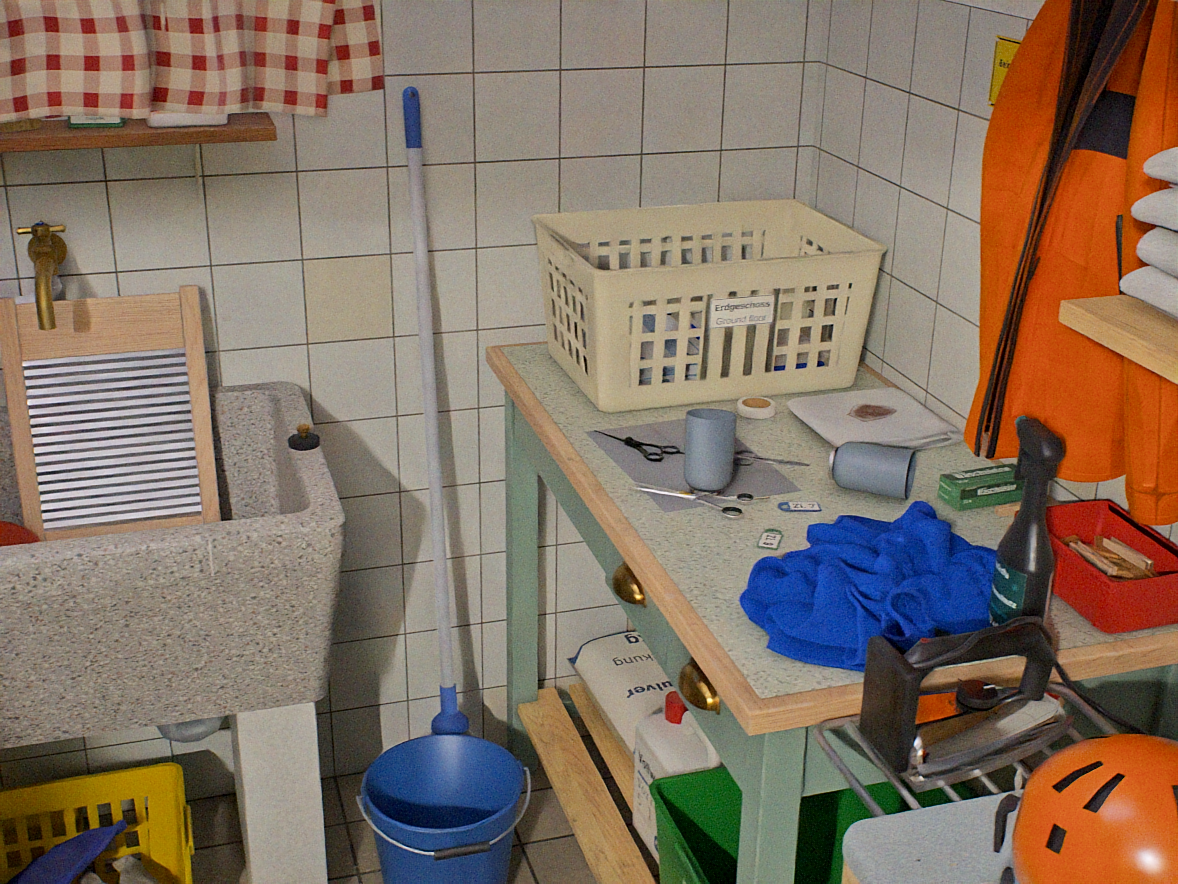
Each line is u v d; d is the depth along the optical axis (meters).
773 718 1.541
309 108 1.775
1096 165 1.691
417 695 2.854
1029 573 1.595
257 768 2.272
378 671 2.807
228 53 1.692
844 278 2.307
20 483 2.345
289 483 2.306
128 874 2.405
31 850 2.644
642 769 2.377
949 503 1.997
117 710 2.126
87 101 1.676
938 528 1.763
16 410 2.319
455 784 2.578
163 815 2.528
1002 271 1.891
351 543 2.687
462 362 2.615
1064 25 1.734
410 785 2.555
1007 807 1.224
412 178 2.416
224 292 2.441
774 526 1.932
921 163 2.295
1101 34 1.684
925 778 1.418
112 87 1.676
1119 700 1.733
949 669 1.615
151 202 2.350
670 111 2.551
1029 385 1.825
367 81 1.794
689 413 2.011
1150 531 1.780
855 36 2.460
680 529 1.919
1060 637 1.678
